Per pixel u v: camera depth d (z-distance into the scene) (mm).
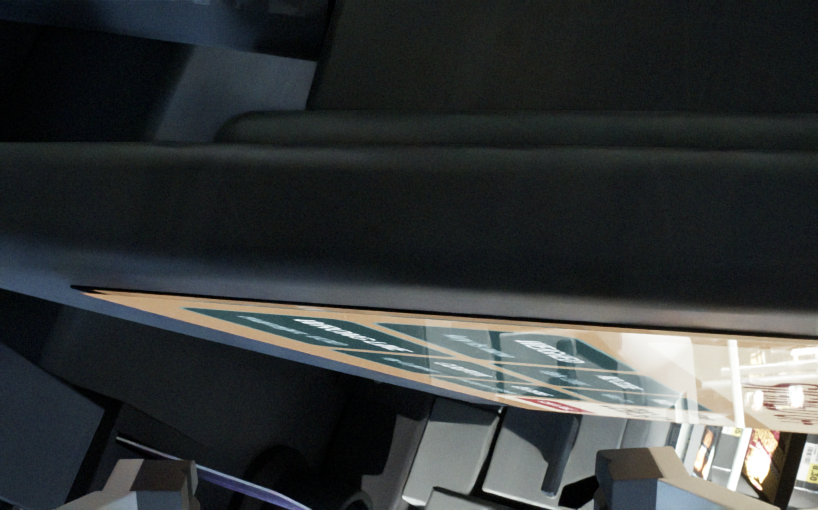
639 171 149
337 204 164
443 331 198
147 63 420
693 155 147
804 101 256
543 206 152
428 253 157
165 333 441
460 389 385
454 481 562
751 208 142
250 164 171
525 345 206
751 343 165
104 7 350
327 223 164
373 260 161
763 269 140
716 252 142
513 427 564
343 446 587
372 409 590
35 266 188
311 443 572
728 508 189
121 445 385
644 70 272
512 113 213
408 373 330
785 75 259
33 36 435
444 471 566
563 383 297
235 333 258
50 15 365
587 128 205
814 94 256
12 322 393
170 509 204
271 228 167
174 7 337
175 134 421
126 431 385
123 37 430
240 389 500
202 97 432
